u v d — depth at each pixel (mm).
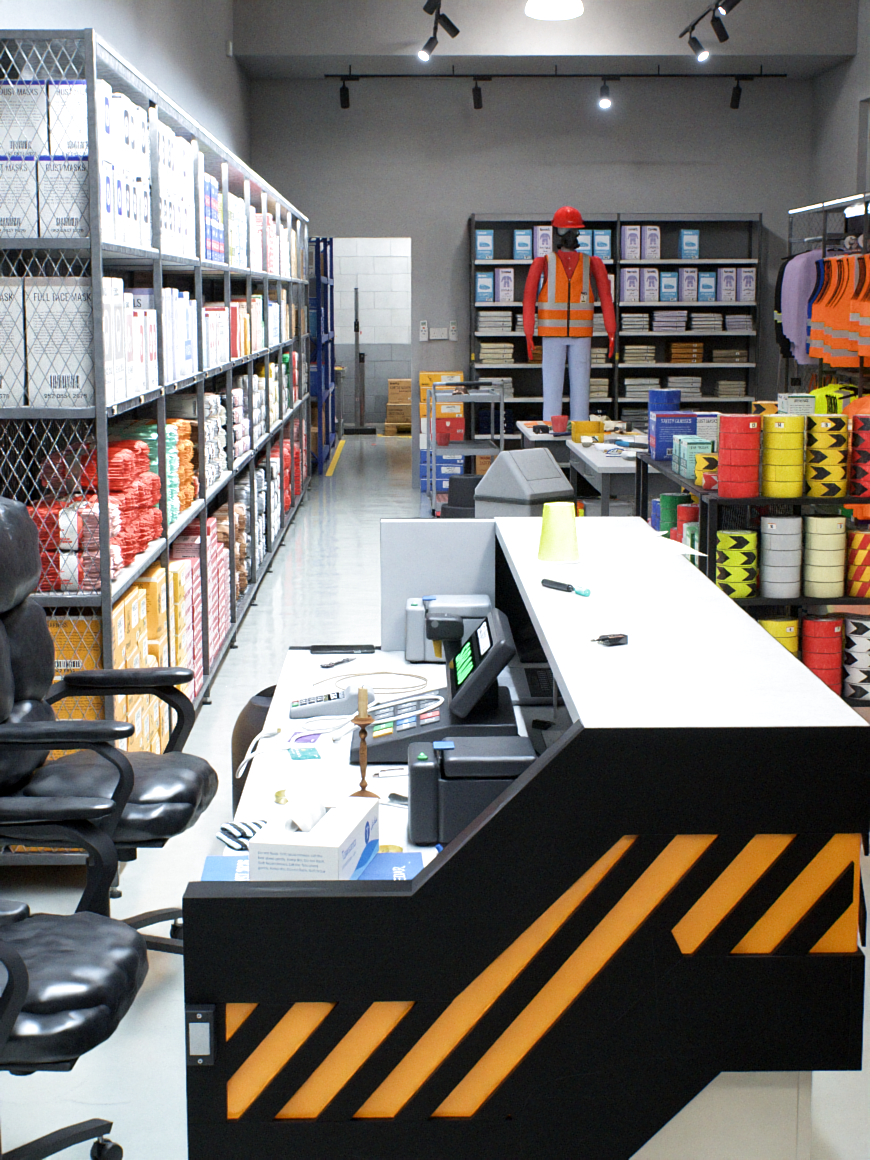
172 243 6280
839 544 5517
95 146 4686
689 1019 2303
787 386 14291
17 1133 3575
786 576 5517
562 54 13877
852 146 14062
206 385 11784
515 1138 2323
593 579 3430
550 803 2259
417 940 2282
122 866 5256
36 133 4690
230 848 2816
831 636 5549
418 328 15648
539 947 2299
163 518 6034
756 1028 2307
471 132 15415
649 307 15625
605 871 2286
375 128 15397
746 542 5511
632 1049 2308
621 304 15180
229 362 8220
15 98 4860
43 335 4786
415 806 2804
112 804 3356
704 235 15543
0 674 4083
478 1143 2323
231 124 13637
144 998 4262
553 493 9103
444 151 15435
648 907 2294
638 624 2954
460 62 14287
